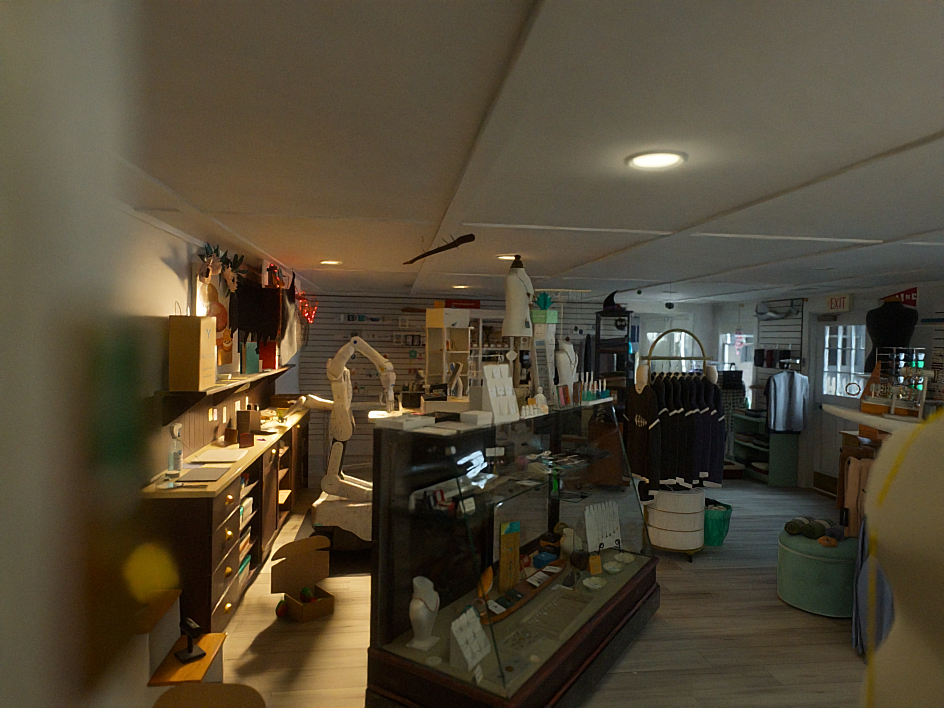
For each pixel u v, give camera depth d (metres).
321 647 3.227
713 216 2.782
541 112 1.541
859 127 1.612
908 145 1.743
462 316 5.652
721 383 8.037
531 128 1.660
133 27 1.157
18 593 0.206
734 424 7.765
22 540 0.206
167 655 2.713
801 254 3.924
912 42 1.159
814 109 1.493
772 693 2.897
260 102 1.515
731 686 2.946
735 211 2.604
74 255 0.223
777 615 3.721
